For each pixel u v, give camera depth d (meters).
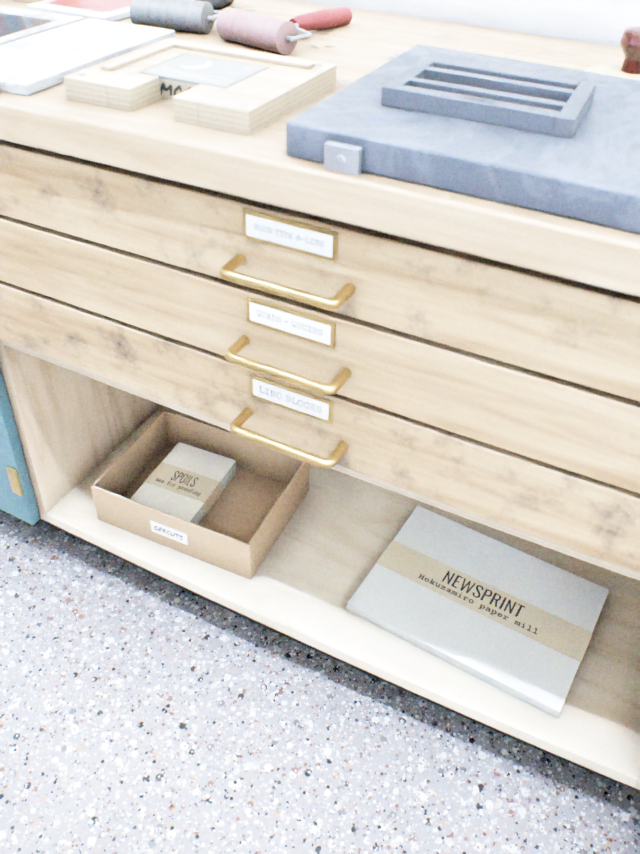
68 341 0.906
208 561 1.107
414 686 0.967
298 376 0.718
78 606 1.167
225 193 0.709
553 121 0.621
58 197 0.794
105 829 0.906
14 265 0.882
